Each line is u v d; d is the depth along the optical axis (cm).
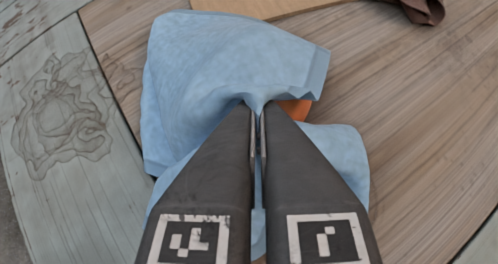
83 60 21.1
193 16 20.6
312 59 14.3
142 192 17.3
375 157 17.5
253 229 15.4
